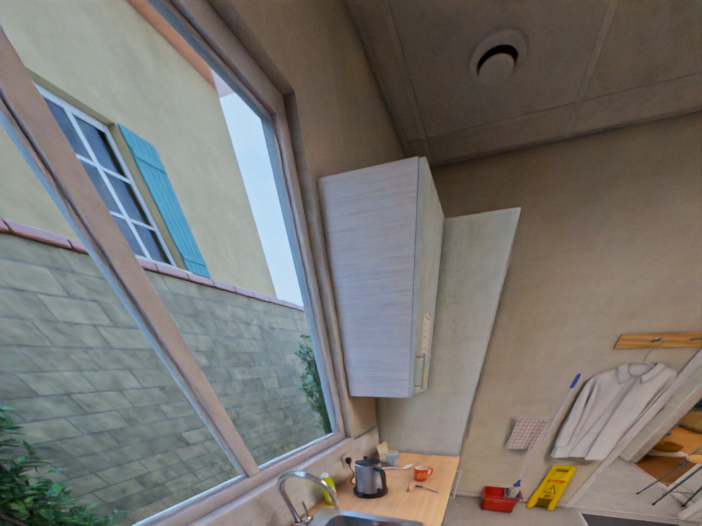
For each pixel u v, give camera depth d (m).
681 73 0.783
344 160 0.746
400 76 0.779
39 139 0.309
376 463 1.014
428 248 0.778
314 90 0.598
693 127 0.927
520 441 1.994
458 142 1.018
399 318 0.858
